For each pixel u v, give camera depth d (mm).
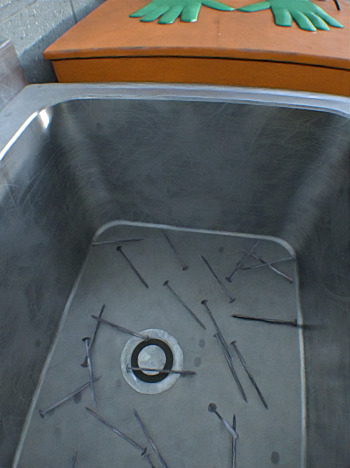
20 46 365
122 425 338
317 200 384
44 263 372
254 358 378
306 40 338
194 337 399
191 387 361
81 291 450
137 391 360
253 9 419
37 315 363
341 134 309
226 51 327
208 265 460
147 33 369
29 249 339
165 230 512
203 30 366
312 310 374
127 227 520
